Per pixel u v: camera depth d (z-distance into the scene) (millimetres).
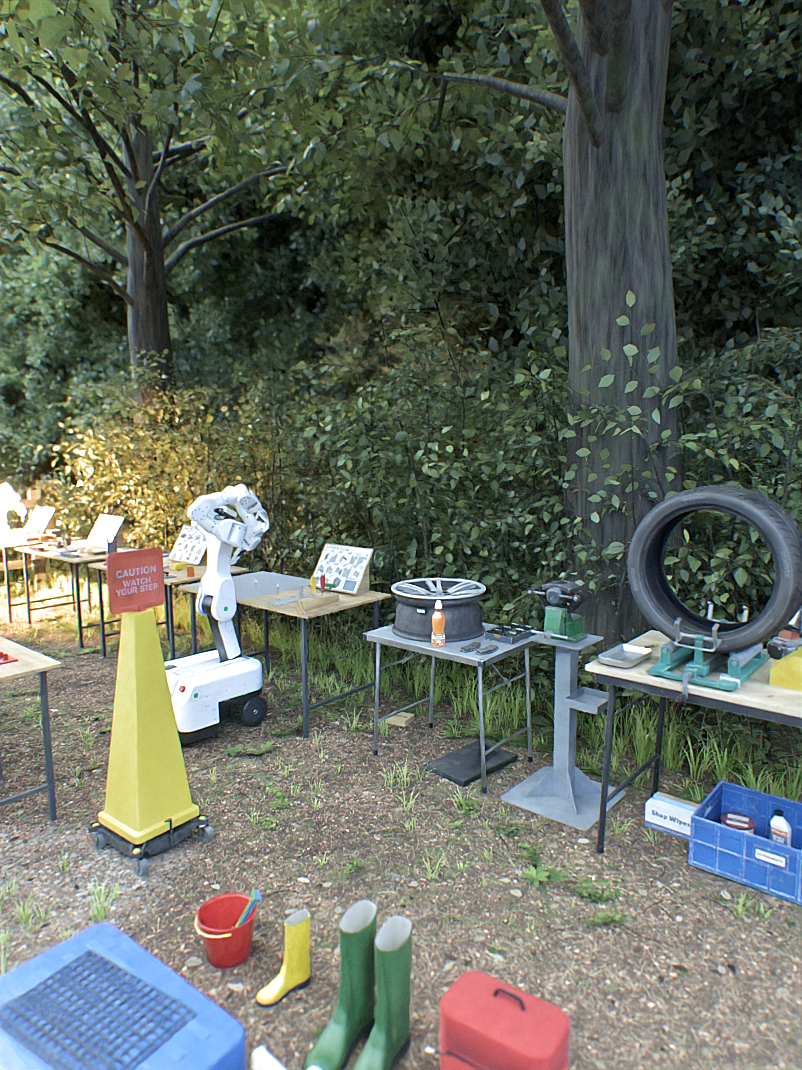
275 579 5121
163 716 3061
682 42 5604
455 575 5415
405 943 2009
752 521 2651
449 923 2617
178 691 4133
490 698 4567
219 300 12188
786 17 5430
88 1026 1795
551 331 6160
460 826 3243
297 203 7415
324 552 4887
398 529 5164
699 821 2909
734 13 5256
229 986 2323
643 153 3942
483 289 6531
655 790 3503
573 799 3387
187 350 13583
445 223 6843
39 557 8487
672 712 4321
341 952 2082
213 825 3291
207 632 6272
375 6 6734
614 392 4070
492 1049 1640
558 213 7076
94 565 5745
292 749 4088
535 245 6304
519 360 6201
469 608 3818
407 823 3237
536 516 4362
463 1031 1682
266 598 4516
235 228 10128
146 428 8272
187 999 1895
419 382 5075
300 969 2299
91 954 2063
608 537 4210
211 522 4107
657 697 3809
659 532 3116
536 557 5710
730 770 3483
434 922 2624
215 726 4194
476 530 4668
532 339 6237
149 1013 1849
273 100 5618
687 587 4265
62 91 10978
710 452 3708
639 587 2942
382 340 9958
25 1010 1850
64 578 8508
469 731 4302
